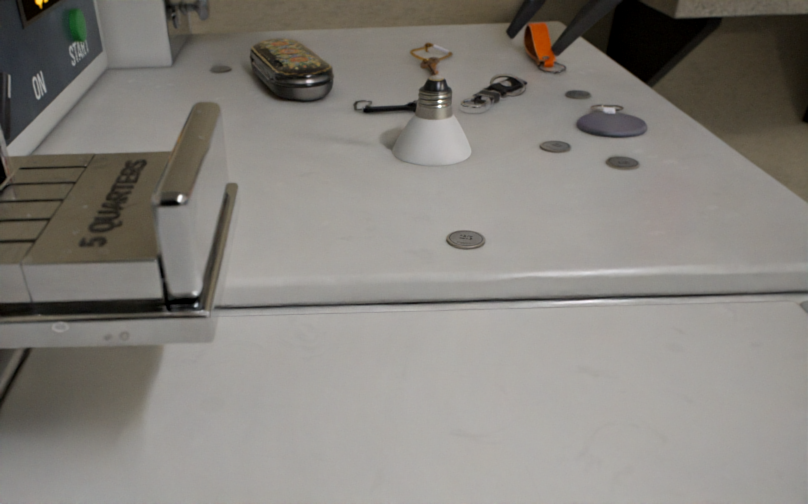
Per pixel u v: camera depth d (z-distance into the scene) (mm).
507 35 905
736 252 427
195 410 324
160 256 216
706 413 311
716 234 447
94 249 221
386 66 801
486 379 336
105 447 306
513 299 427
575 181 522
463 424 310
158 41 810
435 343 361
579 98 680
